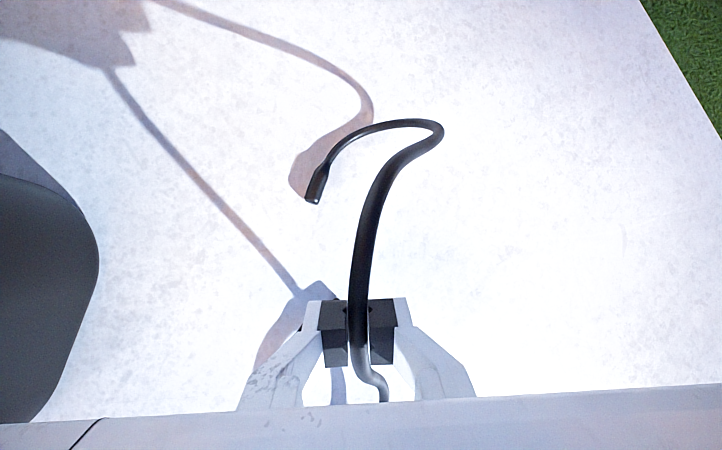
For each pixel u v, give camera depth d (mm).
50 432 57
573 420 57
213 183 238
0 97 221
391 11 268
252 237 239
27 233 164
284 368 78
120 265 225
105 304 222
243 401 70
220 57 245
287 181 246
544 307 269
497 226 268
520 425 57
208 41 244
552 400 62
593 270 278
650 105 299
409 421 58
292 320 239
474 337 258
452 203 264
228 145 241
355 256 98
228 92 244
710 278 295
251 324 234
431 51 271
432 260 258
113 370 219
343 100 256
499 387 258
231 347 231
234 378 230
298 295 241
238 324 233
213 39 245
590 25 296
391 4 268
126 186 229
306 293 242
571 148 284
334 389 240
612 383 273
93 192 225
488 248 266
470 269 262
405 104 264
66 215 199
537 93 283
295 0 257
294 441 54
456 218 263
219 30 246
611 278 280
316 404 237
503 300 264
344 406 62
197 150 238
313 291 243
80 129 227
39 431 57
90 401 216
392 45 266
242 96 245
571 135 285
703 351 289
